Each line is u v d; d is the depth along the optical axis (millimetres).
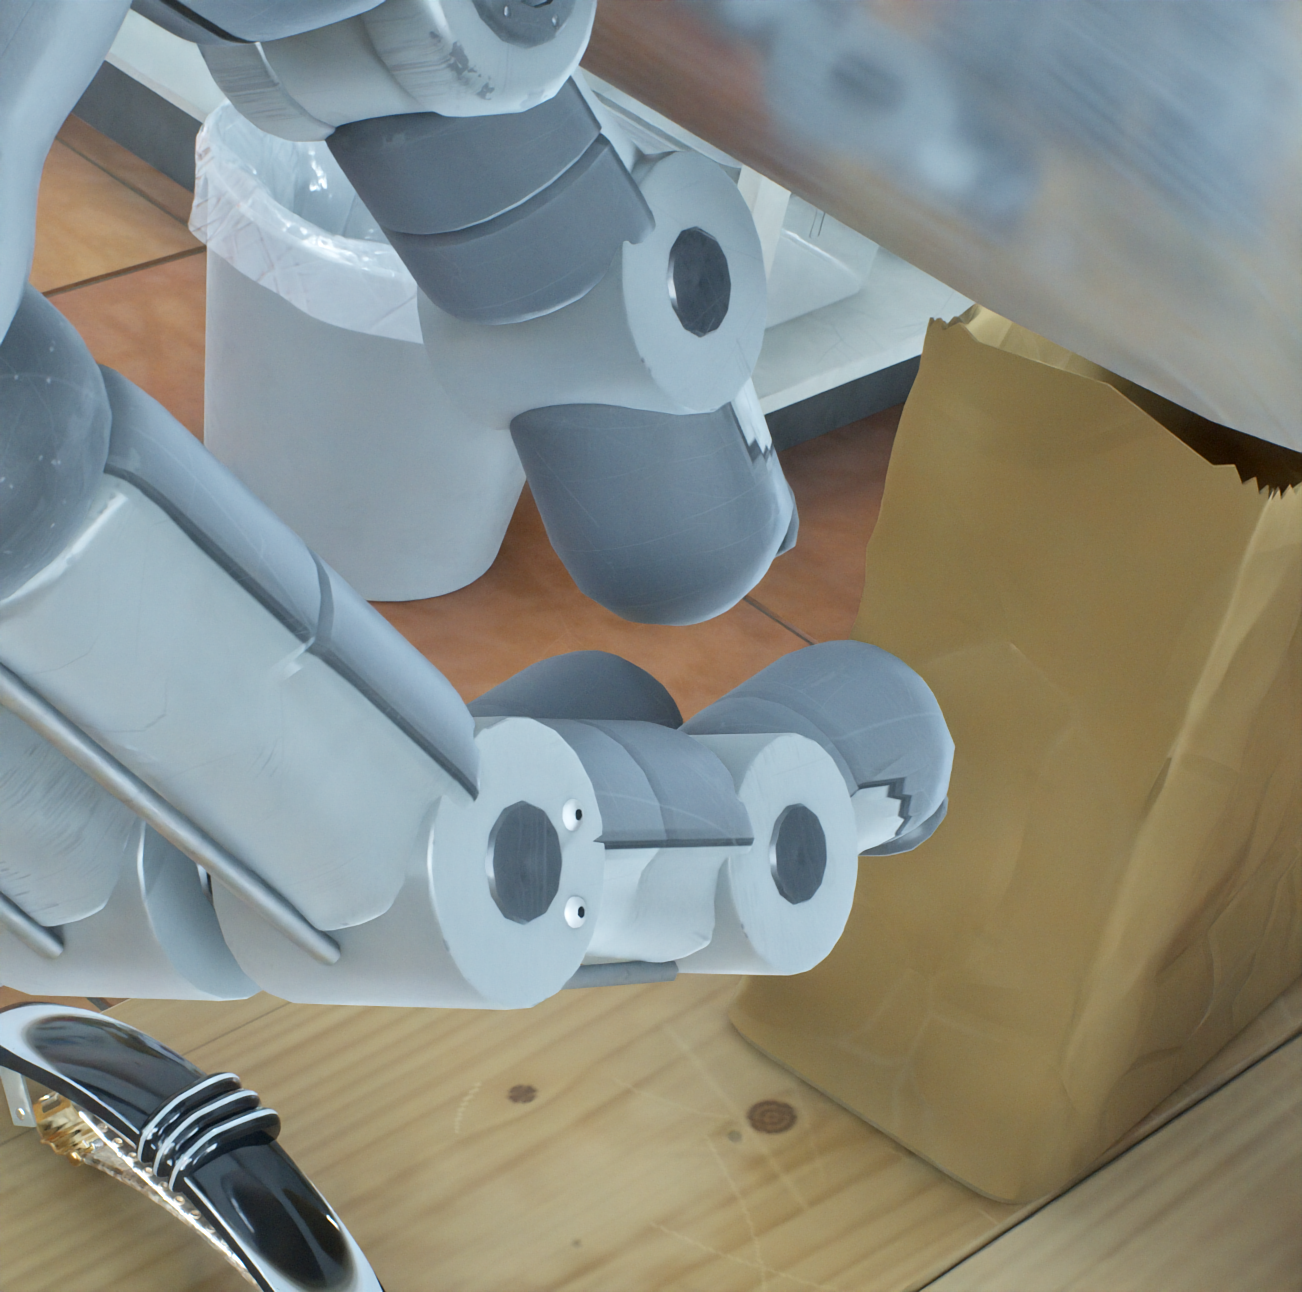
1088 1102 693
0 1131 653
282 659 272
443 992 291
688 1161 687
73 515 253
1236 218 316
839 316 2717
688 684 2458
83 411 253
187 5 322
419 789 284
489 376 369
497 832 290
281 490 2410
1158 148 315
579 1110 692
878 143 346
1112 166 322
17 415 248
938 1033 690
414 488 2395
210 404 2443
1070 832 654
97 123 2919
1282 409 340
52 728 266
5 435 247
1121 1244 694
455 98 337
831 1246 676
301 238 2526
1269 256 318
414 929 286
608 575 376
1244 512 608
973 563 648
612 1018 716
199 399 2622
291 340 2335
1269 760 677
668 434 367
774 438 2720
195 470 263
